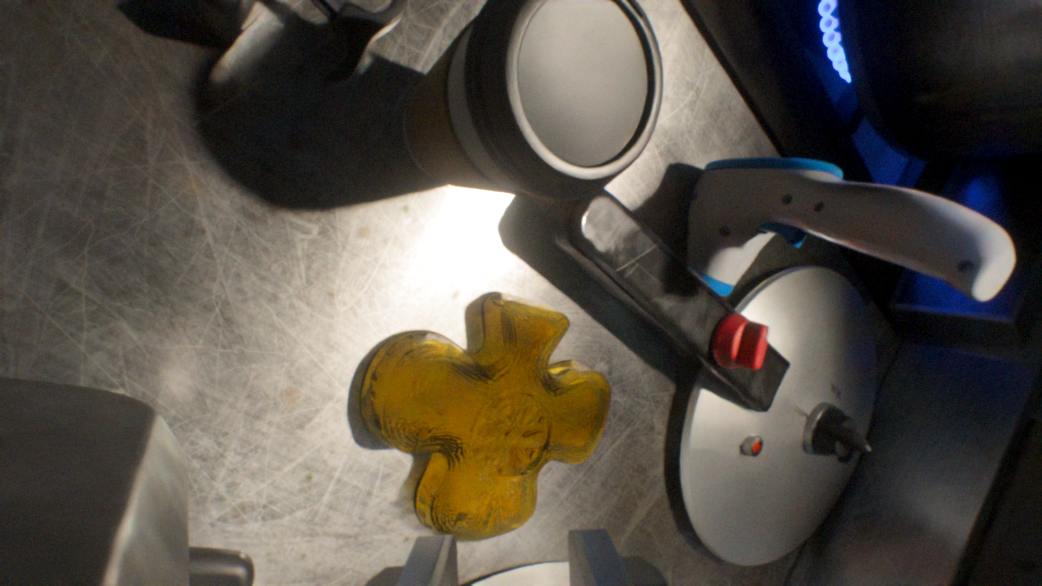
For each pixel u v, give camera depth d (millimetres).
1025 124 345
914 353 482
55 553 85
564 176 150
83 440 131
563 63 144
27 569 79
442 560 82
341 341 229
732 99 331
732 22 341
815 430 368
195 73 189
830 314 383
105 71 176
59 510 97
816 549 452
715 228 296
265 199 206
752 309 348
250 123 200
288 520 229
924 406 453
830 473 408
